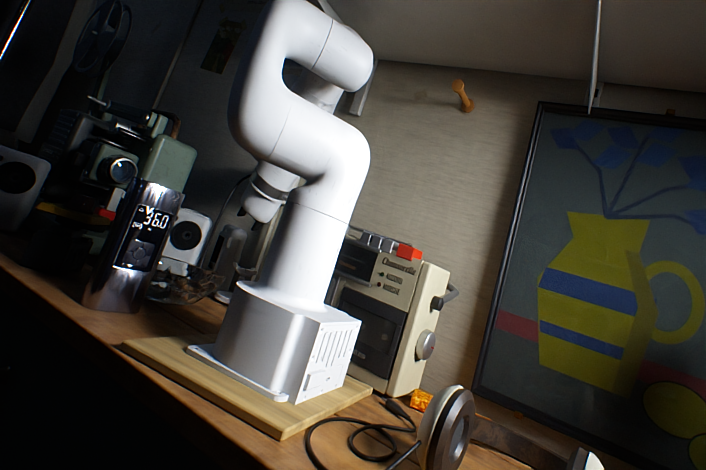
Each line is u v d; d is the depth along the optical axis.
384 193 0.772
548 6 0.537
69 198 0.755
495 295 0.626
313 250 0.440
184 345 0.426
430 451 0.333
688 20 0.479
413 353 0.540
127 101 1.205
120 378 0.369
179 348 0.414
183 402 0.335
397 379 0.517
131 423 0.368
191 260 0.728
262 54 0.439
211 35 1.130
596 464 0.300
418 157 0.764
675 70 0.567
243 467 0.297
